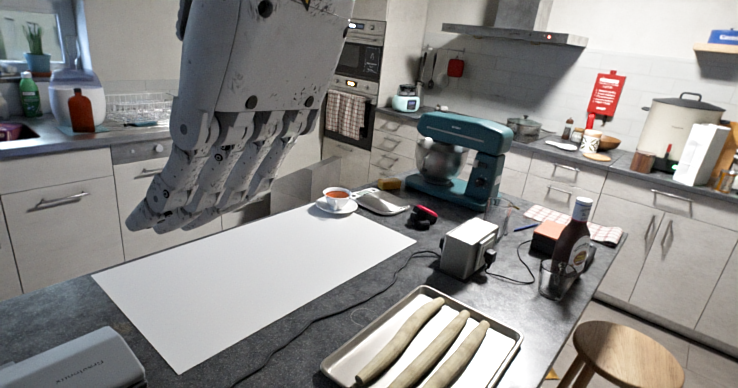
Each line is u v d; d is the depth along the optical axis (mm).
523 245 1356
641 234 2432
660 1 2604
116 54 2445
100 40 2361
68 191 1958
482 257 1143
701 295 2308
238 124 164
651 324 2552
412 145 3336
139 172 2185
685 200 2235
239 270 1057
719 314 2274
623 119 2866
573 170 2563
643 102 2769
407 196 1660
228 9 137
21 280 1924
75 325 824
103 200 2091
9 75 2159
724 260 2208
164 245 2430
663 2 2596
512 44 3232
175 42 2680
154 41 2582
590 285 1165
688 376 2160
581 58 2947
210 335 834
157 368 746
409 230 1375
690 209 2255
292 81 176
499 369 814
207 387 720
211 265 1065
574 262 1141
